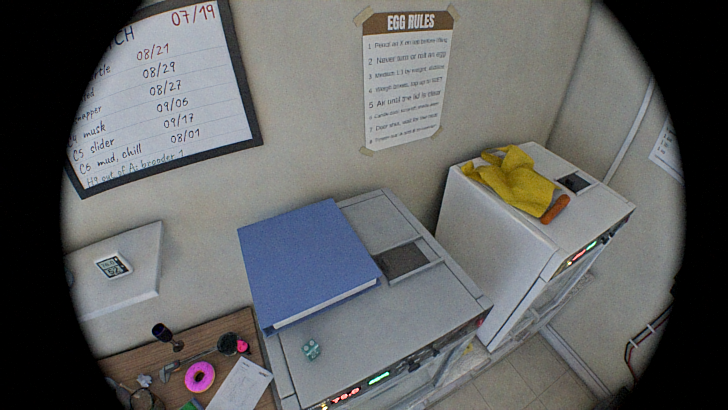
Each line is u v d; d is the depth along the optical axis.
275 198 0.855
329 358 0.490
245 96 0.618
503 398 1.550
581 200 0.821
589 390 1.527
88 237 0.628
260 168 0.770
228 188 0.760
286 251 0.626
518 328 1.109
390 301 0.576
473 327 0.606
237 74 0.581
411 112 0.891
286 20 0.574
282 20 0.570
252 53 0.585
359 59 0.708
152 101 0.531
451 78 0.881
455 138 1.067
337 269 0.588
